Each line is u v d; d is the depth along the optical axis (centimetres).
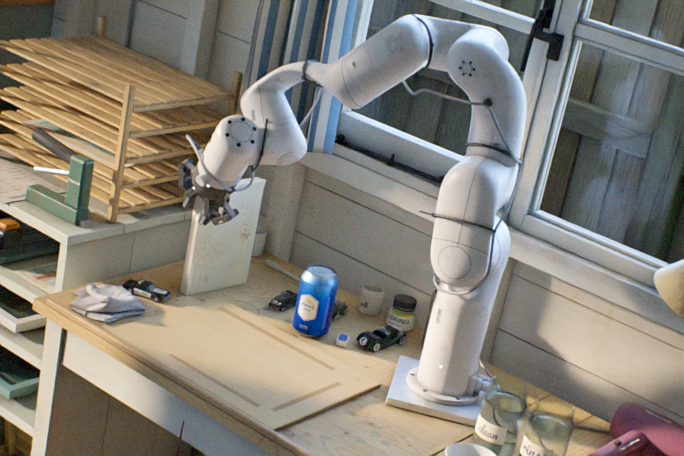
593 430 228.8
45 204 250.3
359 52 213.4
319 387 221.9
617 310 233.4
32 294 253.0
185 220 267.4
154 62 274.7
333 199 268.2
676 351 227.9
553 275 234.9
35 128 268.2
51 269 263.9
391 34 210.9
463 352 222.0
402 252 259.8
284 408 212.9
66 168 265.3
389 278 262.7
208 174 222.9
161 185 266.8
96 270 252.3
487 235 207.7
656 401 231.7
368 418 217.2
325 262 272.0
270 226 273.5
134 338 225.3
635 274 227.5
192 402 213.8
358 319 252.5
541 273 241.6
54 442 243.2
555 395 243.8
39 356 256.0
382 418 218.1
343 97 214.7
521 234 238.5
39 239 272.9
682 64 217.5
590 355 238.2
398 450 209.4
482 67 205.0
